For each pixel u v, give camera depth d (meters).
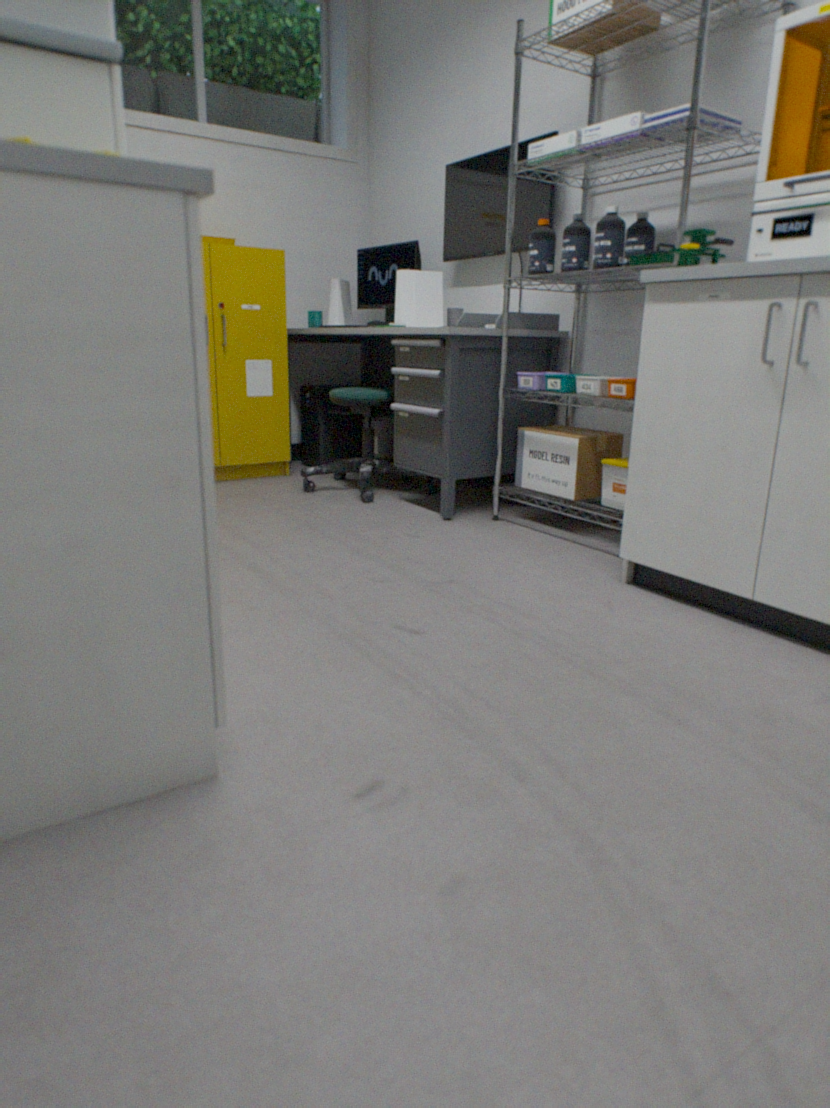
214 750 1.170
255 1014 0.766
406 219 3.849
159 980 0.804
